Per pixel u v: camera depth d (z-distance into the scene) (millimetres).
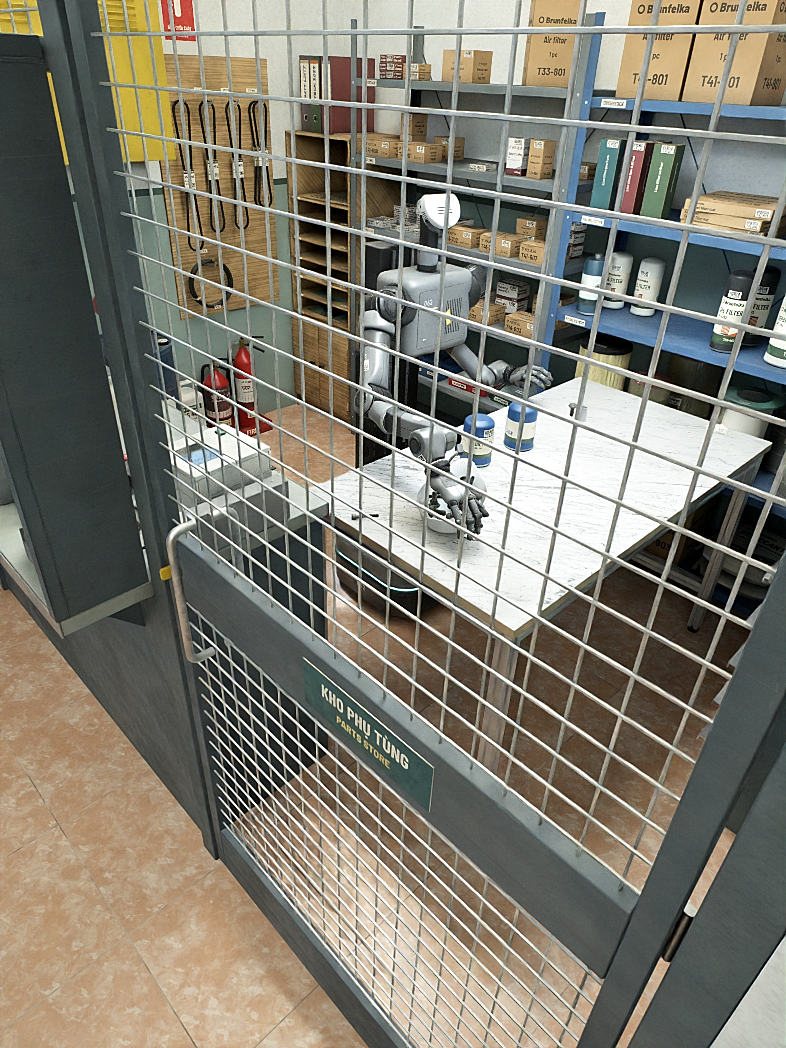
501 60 2978
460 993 1581
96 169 923
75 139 923
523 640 2581
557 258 2619
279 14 3261
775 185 2421
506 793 799
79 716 2210
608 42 2643
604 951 739
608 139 2365
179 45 3012
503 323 3088
